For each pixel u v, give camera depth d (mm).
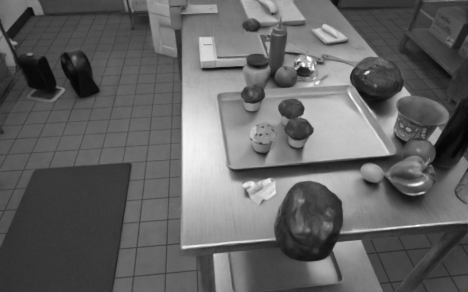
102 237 1711
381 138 919
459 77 2270
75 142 2240
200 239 698
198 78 1148
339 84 1082
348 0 3879
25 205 1853
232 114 1003
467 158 2155
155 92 2671
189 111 1014
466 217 742
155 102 2573
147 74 2865
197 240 696
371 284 1331
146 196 1915
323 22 1490
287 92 1069
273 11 1461
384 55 3136
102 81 2782
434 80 2827
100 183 1971
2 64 2430
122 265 1612
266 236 704
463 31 2668
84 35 3396
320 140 921
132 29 3502
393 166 787
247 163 856
